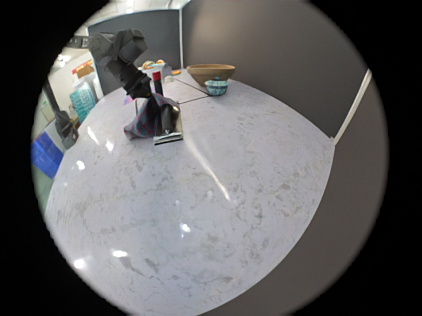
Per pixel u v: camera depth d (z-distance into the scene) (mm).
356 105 149
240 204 192
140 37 140
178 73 964
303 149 285
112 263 82
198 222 170
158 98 281
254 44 448
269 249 127
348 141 166
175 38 982
